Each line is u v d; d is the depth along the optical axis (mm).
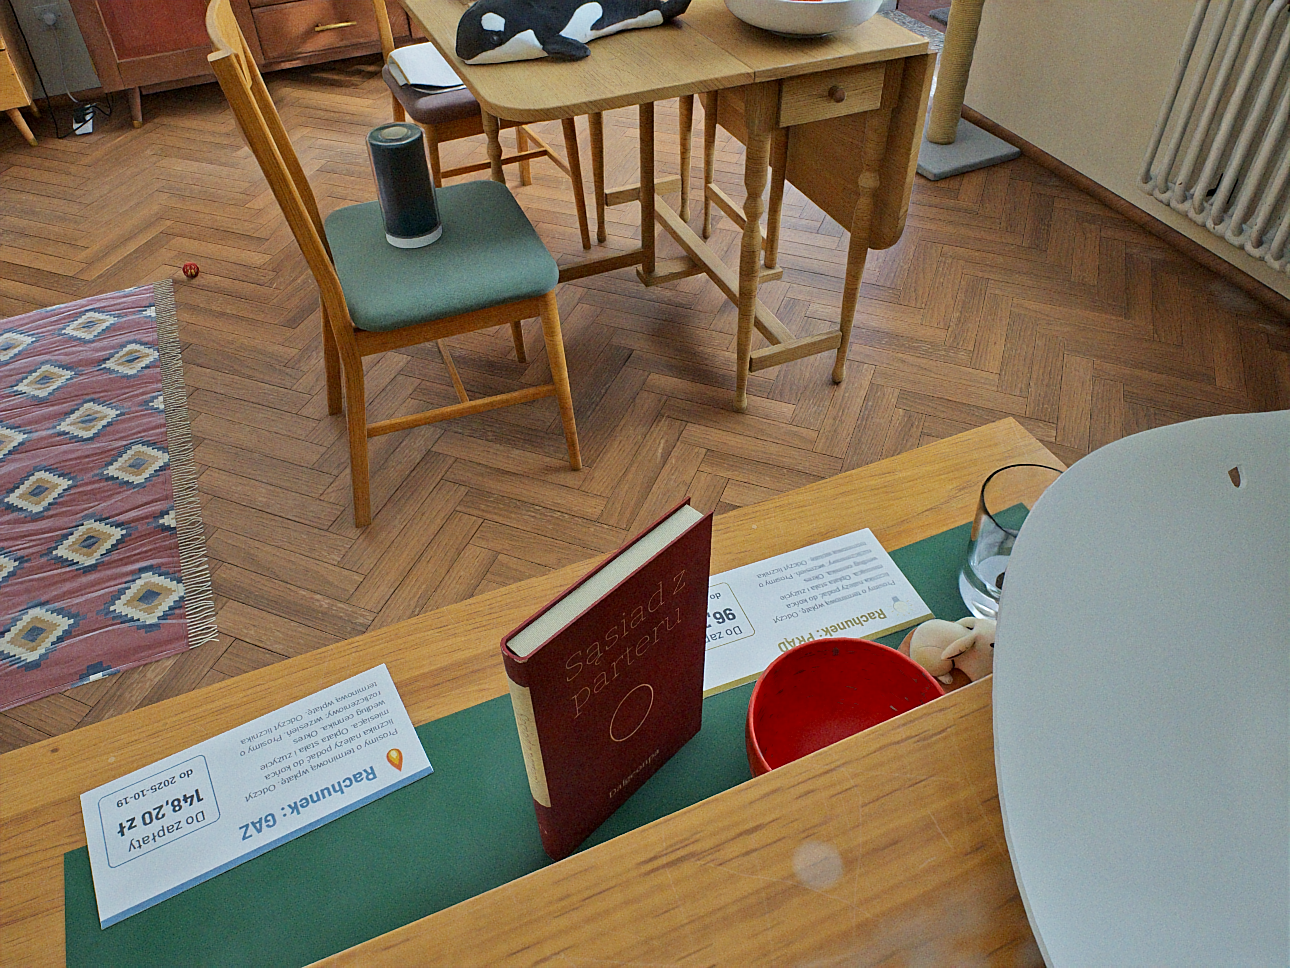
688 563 487
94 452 1942
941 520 763
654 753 585
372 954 152
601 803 561
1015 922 154
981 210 2667
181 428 2004
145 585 1679
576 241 2552
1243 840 161
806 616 692
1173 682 172
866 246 1848
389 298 1523
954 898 157
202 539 1768
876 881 160
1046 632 167
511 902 158
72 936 527
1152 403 2038
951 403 2041
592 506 1824
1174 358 2156
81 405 2055
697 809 170
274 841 569
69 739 622
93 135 3123
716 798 171
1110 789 159
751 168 1625
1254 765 170
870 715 598
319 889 549
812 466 1900
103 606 1644
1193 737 169
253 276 2444
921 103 1636
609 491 1854
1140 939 143
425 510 1820
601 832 574
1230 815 164
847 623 687
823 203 2022
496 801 590
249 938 528
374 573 1705
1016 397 2055
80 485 1870
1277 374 2113
